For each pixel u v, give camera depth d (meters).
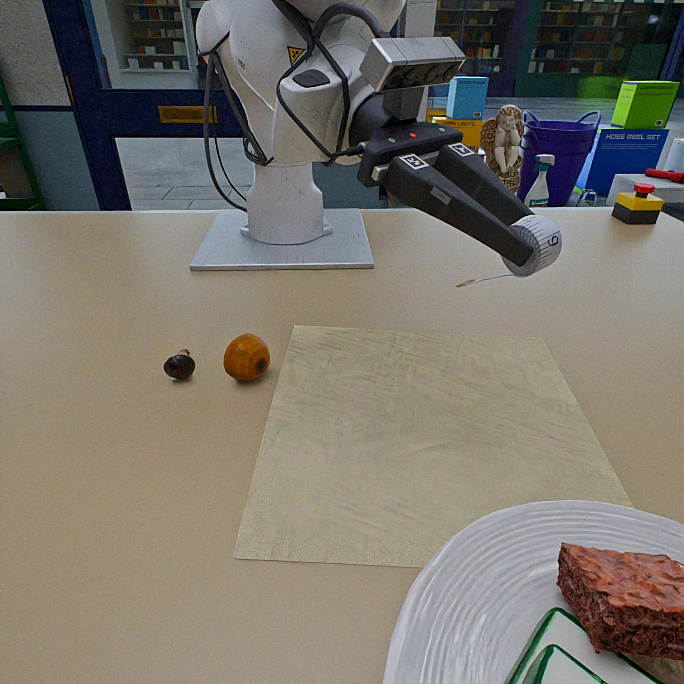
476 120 2.135
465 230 0.350
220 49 0.702
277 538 0.375
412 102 0.374
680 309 0.711
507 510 0.344
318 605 0.331
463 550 0.320
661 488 0.422
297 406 0.511
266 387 0.540
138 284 0.766
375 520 0.390
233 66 0.725
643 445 0.467
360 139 0.391
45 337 0.627
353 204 2.413
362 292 0.749
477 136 2.171
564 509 0.348
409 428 0.484
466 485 0.422
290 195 0.856
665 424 0.494
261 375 0.560
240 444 0.463
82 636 0.313
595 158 2.234
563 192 2.111
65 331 0.640
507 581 0.310
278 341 0.624
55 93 2.076
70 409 0.505
